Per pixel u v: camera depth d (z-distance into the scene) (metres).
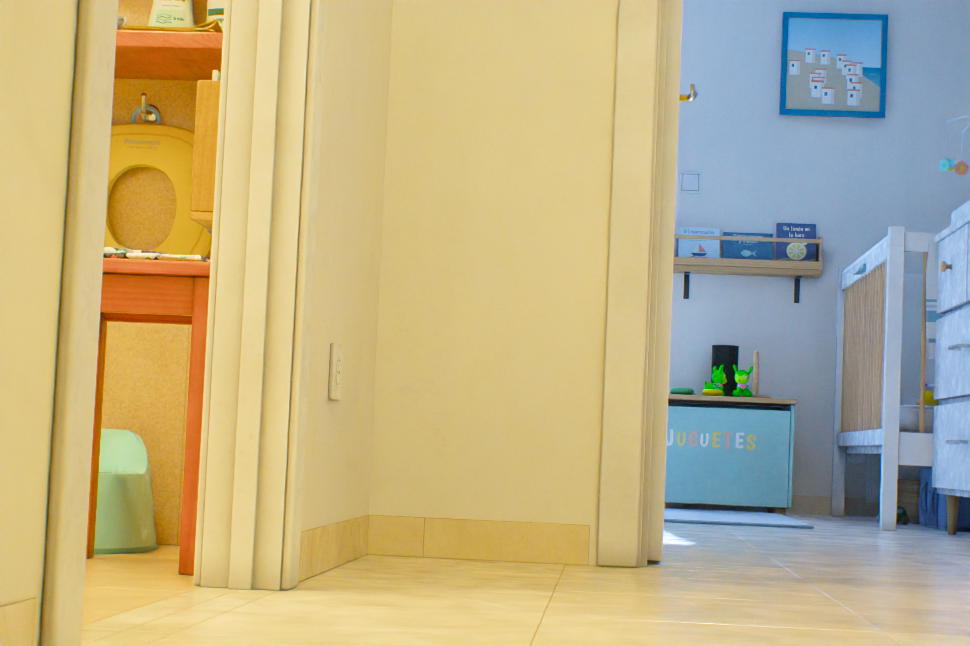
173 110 3.286
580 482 3.188
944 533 5.503
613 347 3.187
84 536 1.432
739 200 7.005
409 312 3.230
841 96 6.979
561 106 3.238
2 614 1.282
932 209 6.952
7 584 1.296
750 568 3.296
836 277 6.958
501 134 3.241
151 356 3.256
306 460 2.540
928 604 2.614
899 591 2.860
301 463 2.418
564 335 3.208
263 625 1.913
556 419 3.198
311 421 2.569
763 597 2.611
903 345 6.813
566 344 3.207
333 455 2.784
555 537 3.182
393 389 3.222
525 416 3.202
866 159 6.983
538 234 3.224
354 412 2.990
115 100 3.295
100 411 2.811
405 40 3.266
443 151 3.246
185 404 3.246
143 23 3.301
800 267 6.861
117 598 2.149
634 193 3.204
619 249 3.198
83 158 1.396
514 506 3.192
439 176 3.244
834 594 2.733
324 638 1.813
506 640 1.870
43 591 1.375
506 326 3.216
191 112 3.283
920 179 6.963
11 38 1.259
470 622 2.045
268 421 2.375
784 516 6.140
